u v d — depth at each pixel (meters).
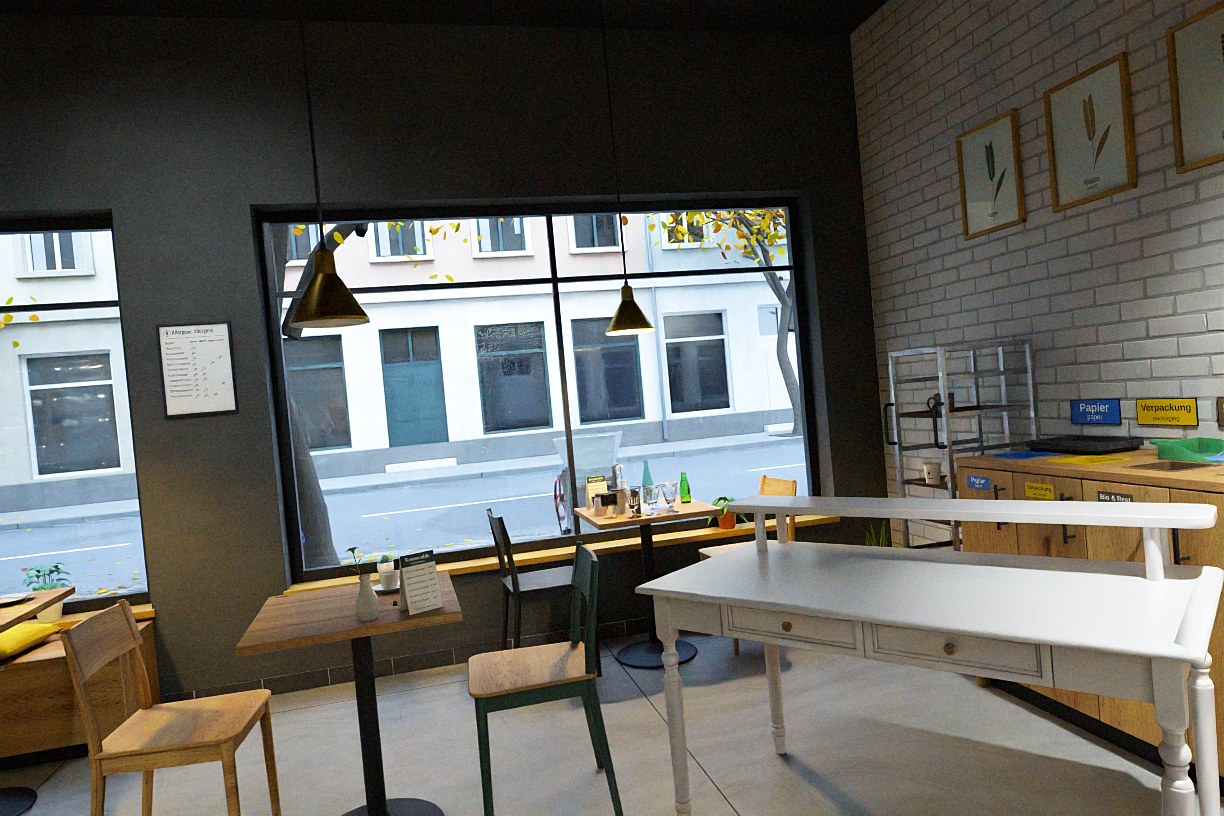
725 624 2.191
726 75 4.422
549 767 2.839
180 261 3.753
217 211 3.792
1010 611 1.791
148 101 3.722
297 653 3.875
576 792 2.642
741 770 2.692
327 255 2.421
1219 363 2.663
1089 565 2.116
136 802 2.853
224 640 3.796
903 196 4.263
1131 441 2.915
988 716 2.933
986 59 3.577
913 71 4.086
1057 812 2.280
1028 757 2.607
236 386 3.811
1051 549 2.739
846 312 4.599
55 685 3.244
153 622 3.723
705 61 4.392
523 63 4.148
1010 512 2.117
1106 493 2.495
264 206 3.886
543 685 2.407
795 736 2.910
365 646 2.448
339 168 3.927
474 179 4.086
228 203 3.804
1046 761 2.571
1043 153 3.312
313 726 3.414
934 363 4.133
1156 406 2.899
